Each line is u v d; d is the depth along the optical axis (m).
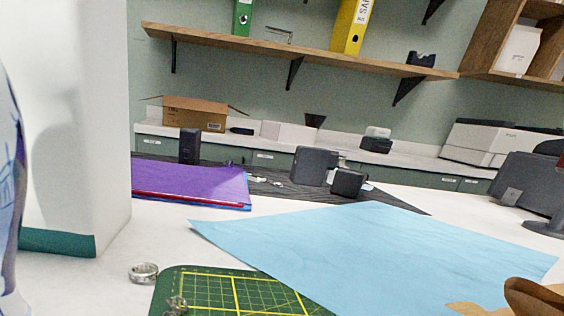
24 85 0.196
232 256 0.300
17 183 0.128
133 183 0.449
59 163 0.221
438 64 1.858
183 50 1.771
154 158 0.684
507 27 1.581
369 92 1.921
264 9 1.690
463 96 1.954
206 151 1.646
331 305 0.239
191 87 1.868
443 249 0.396
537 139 1.718
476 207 0.669
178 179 0.504
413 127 2.038
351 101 1.943
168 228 0.341
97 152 0.233
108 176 0.263
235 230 0.358
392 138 2.069
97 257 0.264
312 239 0.365
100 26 0.213
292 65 1.819
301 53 1.576
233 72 1.837
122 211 0.316
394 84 1.904
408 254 0.361
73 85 0.195
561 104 2.002
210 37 1.525
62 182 0.228
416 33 1.774
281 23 1.725
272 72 1.845
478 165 1.796
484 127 1.776
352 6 1.528
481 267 0.358
